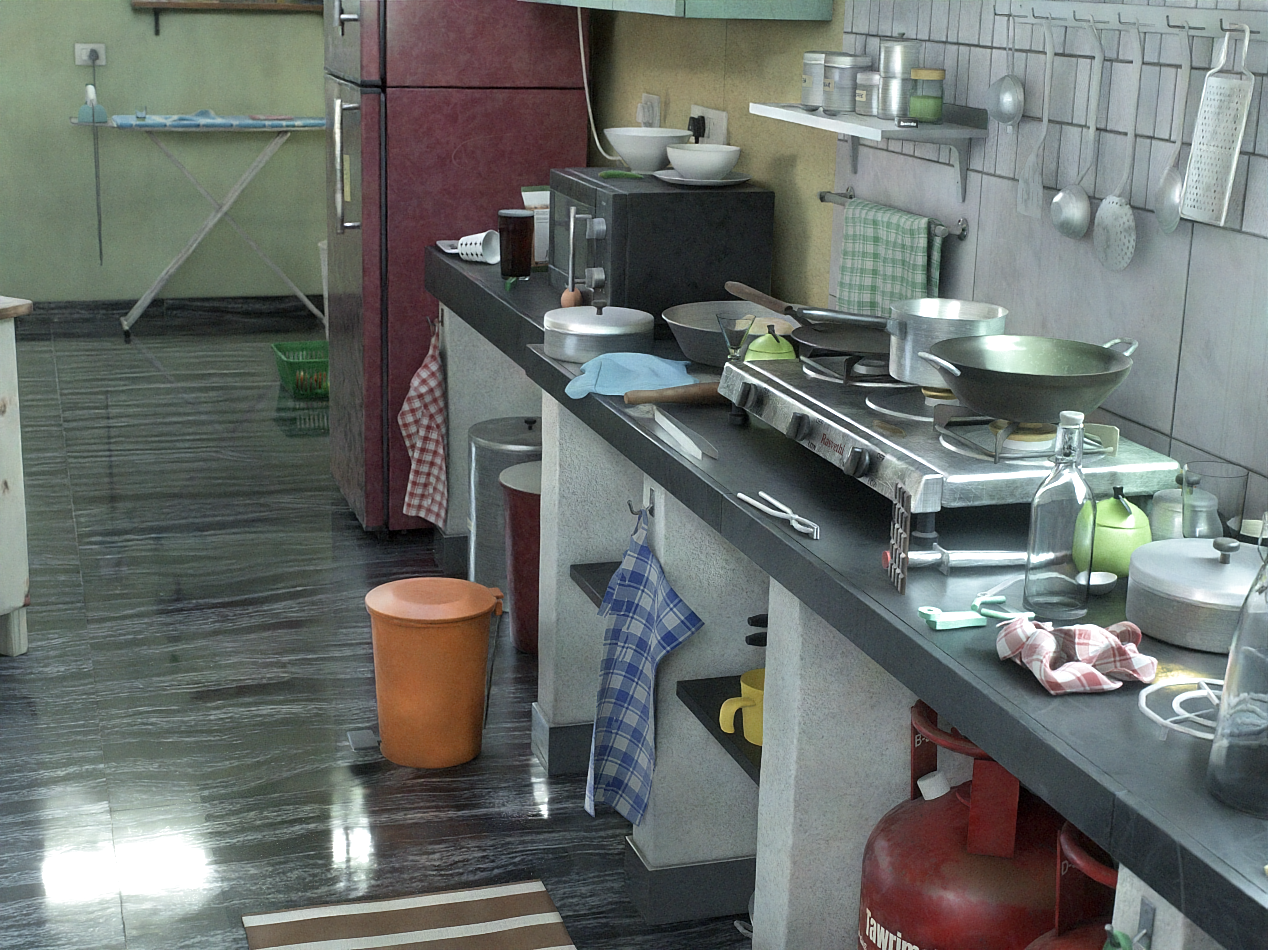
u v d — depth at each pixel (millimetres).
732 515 2546
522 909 3120
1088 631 1915
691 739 3037
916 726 2299
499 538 4524
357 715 3915
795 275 3892
